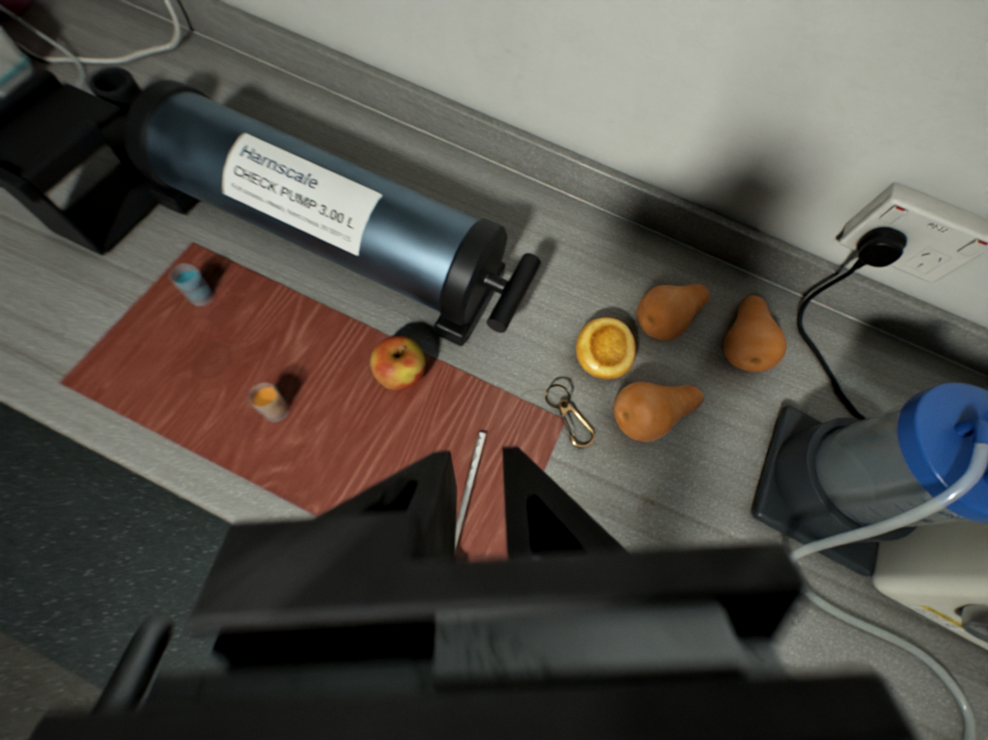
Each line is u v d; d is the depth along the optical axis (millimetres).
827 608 520
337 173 523
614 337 581
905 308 630
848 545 527
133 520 1289
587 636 65
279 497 506
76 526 1269
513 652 64
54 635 1172
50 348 542
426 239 505
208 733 57
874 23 426
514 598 67
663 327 586
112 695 65
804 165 553
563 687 59
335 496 511
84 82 701
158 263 598
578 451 560
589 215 702
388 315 603
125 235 605
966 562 434
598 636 65
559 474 547
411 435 545
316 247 547
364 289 614
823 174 552
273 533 78
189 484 501
